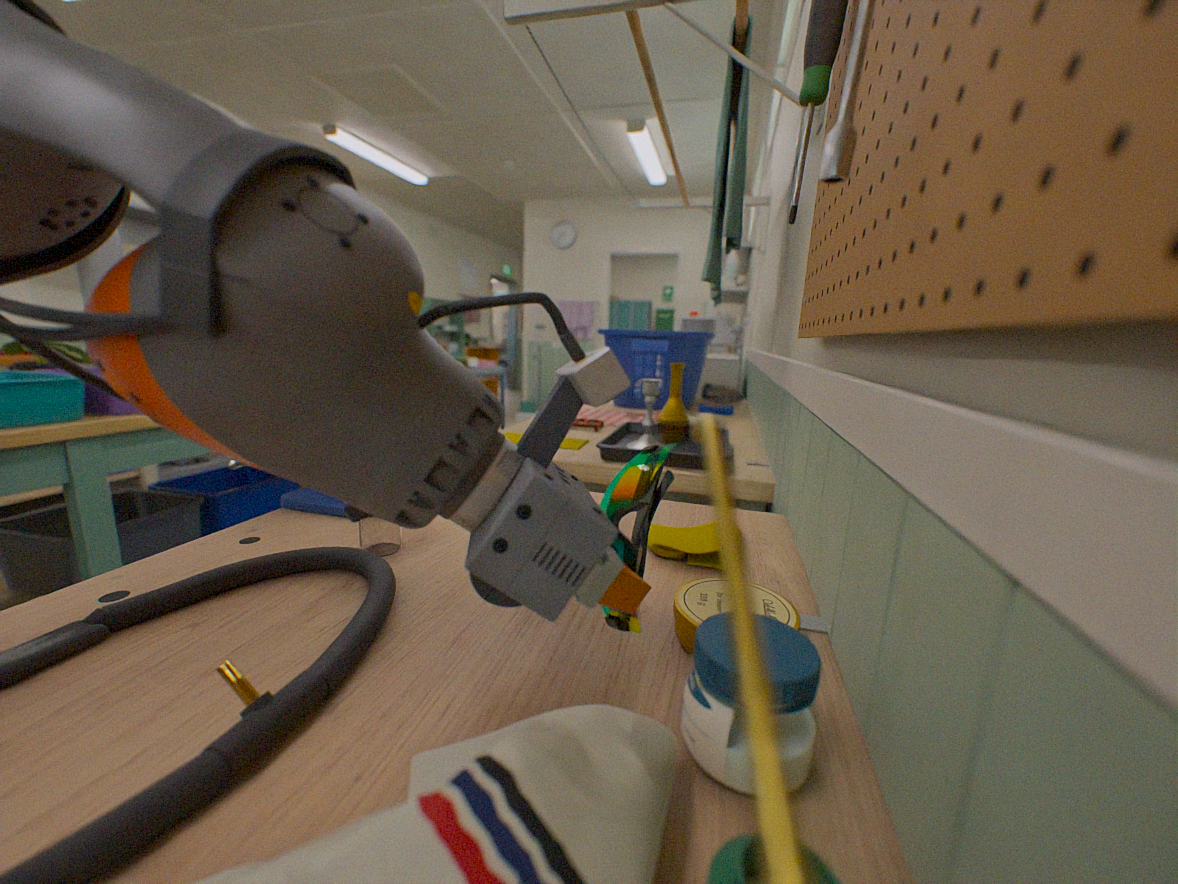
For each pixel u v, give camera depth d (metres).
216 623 0.382
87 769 0.257
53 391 1.242
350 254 0.221
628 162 4.471
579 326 5.870
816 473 0.498
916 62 0.254
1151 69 0.105
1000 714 0.167
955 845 0.191
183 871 0.211
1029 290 0.138
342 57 2.952
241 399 0.224
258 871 0.184
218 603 0.409
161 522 1.871
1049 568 0.146
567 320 5.910
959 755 0.190
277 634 0.370
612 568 0.275
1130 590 0.118
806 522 0.526
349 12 2.535
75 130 0.190
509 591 0.259
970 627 0.190
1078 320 0.118
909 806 0.228
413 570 0.475
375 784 0.252
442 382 0.267
